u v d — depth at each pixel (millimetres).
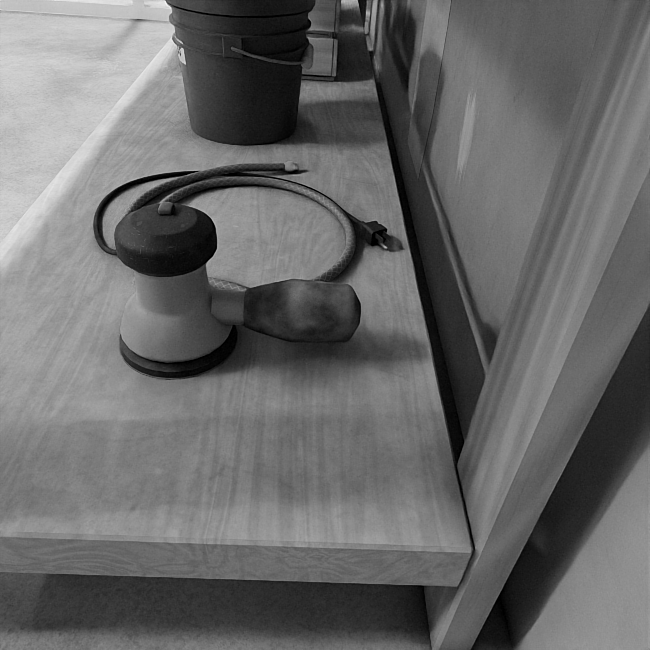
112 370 583
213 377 583
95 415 536
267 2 881
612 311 304
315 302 571
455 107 936
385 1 1994
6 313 641
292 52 964
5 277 692
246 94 976
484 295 738
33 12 2512
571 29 522
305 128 1119
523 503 413
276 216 845
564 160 330
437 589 570
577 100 317
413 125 1314
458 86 923
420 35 1285
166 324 559
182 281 542
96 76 1901
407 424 550
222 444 519
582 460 464
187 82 1008
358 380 592
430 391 586
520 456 382
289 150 1033
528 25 629
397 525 467
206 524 457
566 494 489
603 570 425
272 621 597
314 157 1016
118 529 450
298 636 587
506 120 686
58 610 593
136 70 1975
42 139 1490
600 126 291
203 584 622
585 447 460
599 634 426
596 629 431
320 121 1152
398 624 602
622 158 269
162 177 917
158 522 456
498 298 684
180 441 519
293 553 457
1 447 502
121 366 588
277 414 550
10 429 518
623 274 289
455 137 927
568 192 323
